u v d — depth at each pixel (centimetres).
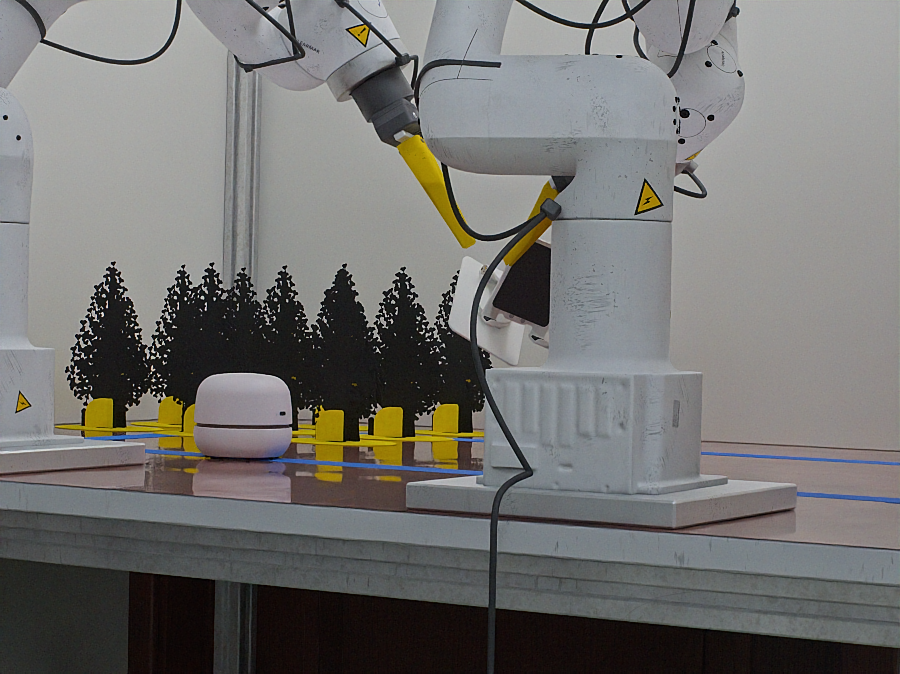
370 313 255.2
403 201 253.0
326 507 147.5
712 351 233.4
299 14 198.4
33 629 272.3
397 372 227.0
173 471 174.6
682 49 169.7
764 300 230.4
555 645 269.8
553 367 146.5
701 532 134.8
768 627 132.5
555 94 145.8
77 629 279.3
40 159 234.7
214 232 260.8
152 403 251.7
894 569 127.4
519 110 146.2
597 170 145.2
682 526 136.9
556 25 242.9
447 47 149.9
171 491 155.8
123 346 231.5
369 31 197.2
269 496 153.6
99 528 158.6
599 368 144.6
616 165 144.8
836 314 226.4
